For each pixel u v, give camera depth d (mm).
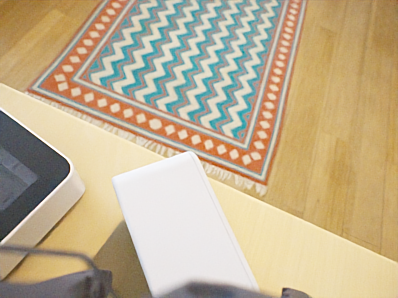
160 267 103
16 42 1246
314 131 1372
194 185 118
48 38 1290
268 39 1576
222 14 1584
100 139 221
